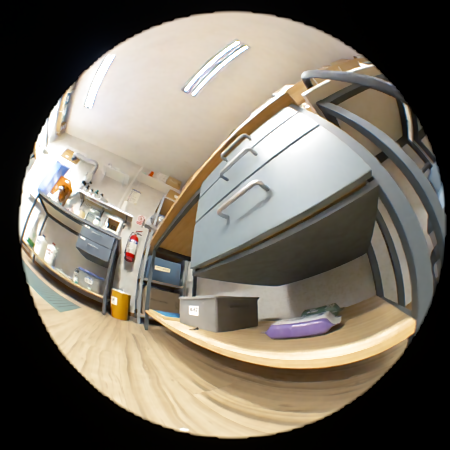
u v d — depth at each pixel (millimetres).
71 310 284
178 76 1043
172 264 1648
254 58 848
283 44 495
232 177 400
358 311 232
